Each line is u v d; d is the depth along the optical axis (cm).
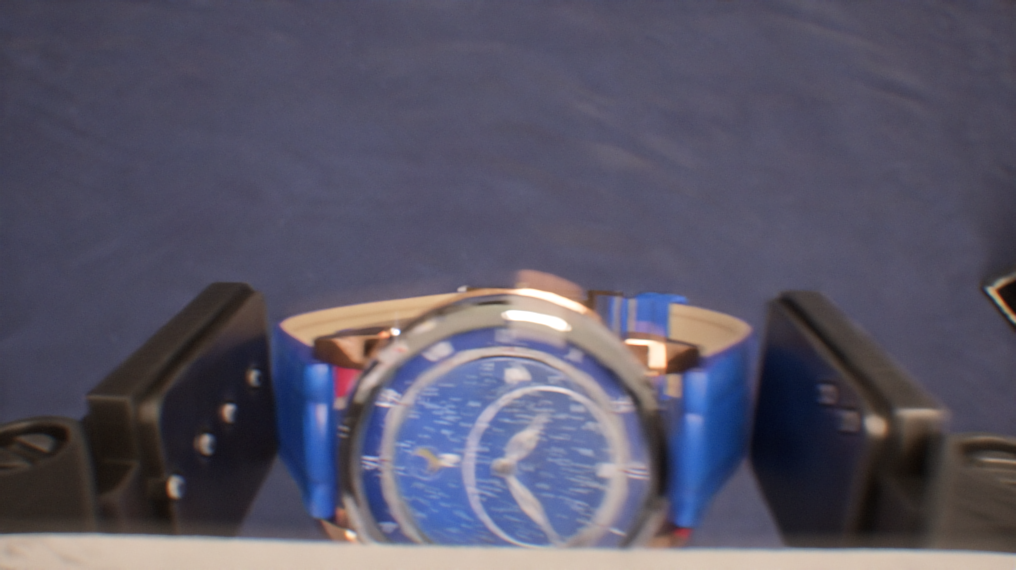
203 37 43.6
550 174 44.6
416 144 43.8
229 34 43.9
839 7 52.2
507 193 43.8
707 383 9.9
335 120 43.4
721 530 40.2
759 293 44.6
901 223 47.7
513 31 47.1
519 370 9.2
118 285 38.8
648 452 9.3
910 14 53.2
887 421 7.9
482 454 9.4
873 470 8.0
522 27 47.3
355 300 40.6
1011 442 7.5
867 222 47.3
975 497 6.6
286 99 43.3
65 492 6.6
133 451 8.0
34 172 39.7
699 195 45.8
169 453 8.3
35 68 41.4
